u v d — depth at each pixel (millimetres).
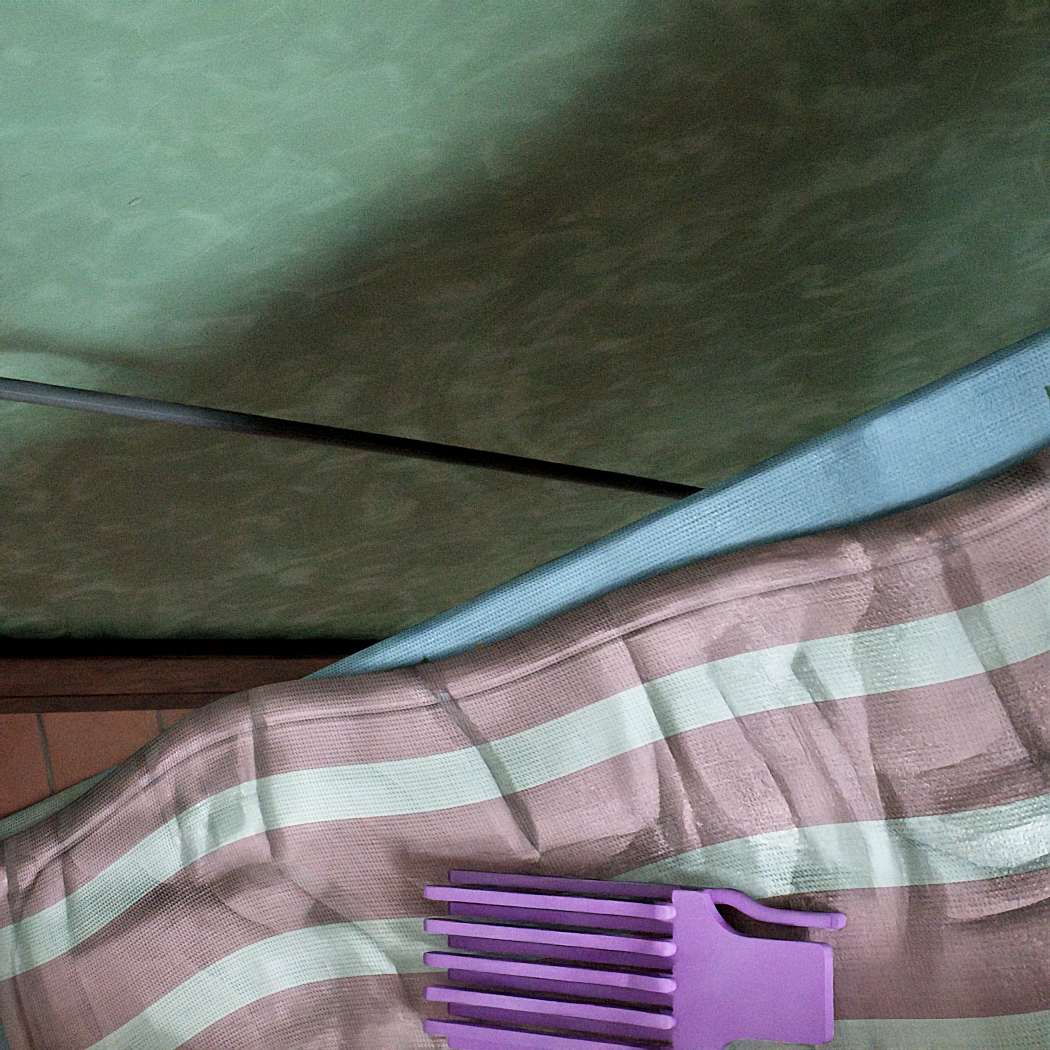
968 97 793
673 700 570
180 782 676
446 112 698
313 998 637
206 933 664
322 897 638
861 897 534
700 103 740
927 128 809
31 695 1186
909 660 530
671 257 863
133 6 593
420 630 626
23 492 921
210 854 666
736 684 559
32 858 714
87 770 2010
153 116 652
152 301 775
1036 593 512
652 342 949
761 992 538
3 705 1187
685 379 1007
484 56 670
